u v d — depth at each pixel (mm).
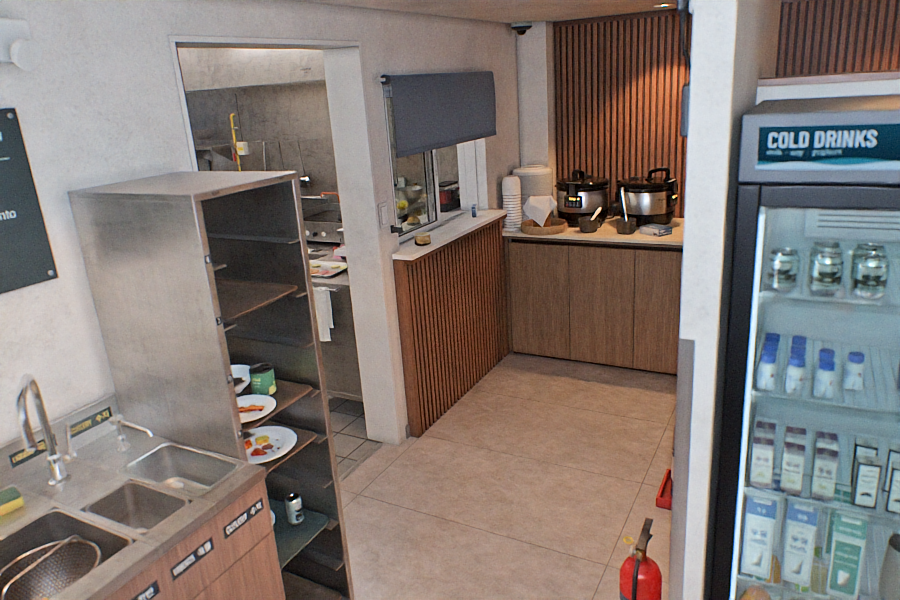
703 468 1587
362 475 3304
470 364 4113
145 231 1716
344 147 3140
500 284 4440
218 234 2097
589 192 4265
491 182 4289
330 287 3569
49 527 1639
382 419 3551
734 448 1569
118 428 1882
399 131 3174
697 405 1547
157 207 1666
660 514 2861
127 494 1738
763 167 1361
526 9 3499
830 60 3760
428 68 3483
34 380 1649
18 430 1791
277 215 1966
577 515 2892
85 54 1862
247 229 2041
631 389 4000
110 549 1563
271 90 5731
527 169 4424
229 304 1919
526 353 4598
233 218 2058
